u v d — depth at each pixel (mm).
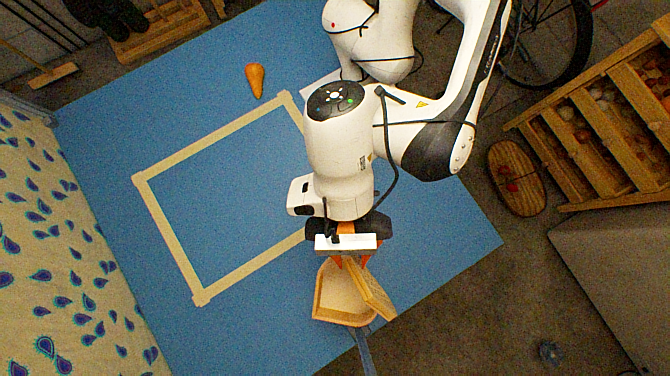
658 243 1102
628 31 1359
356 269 545
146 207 960
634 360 1525
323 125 313
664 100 1039
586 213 1595
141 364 796
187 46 1061
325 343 896
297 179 455
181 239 944
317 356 890
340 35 662
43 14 1600
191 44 1062
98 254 877
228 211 961
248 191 973
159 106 1020
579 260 1519
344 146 324
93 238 895
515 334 1602
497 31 321
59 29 1706
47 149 929
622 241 1236
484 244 953
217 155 993
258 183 978
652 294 1234
